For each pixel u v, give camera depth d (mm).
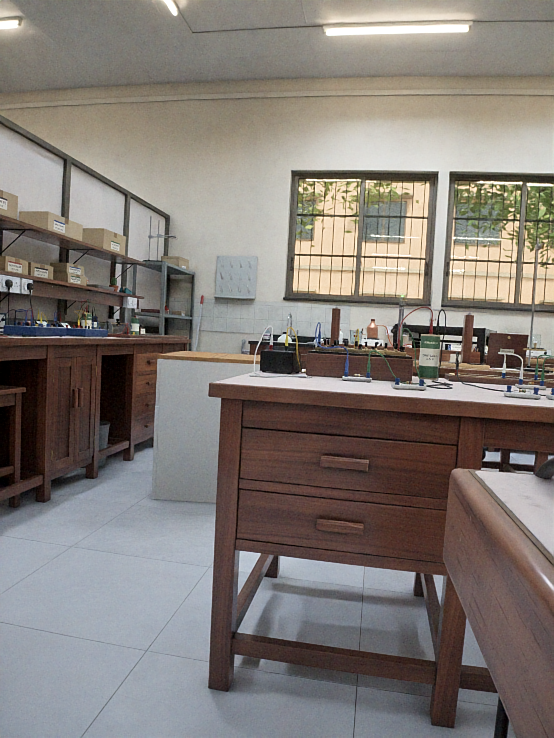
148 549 2246
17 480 2641
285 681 1421
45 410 2713
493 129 5193
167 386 2876
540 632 92
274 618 1748
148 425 3934
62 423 2883
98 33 4793
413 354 3568
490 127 5198
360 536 1279
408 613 1823
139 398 3813
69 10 4432
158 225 5315
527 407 1170
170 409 2884
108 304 4232
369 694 1382
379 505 1267
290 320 5505
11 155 3314
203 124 5724
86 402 3117
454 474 178
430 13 4230
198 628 1660
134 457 3845
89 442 3170
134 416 3746
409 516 1256
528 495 150
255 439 1314
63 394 2876
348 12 4298
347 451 1275
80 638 1560
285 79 5539
